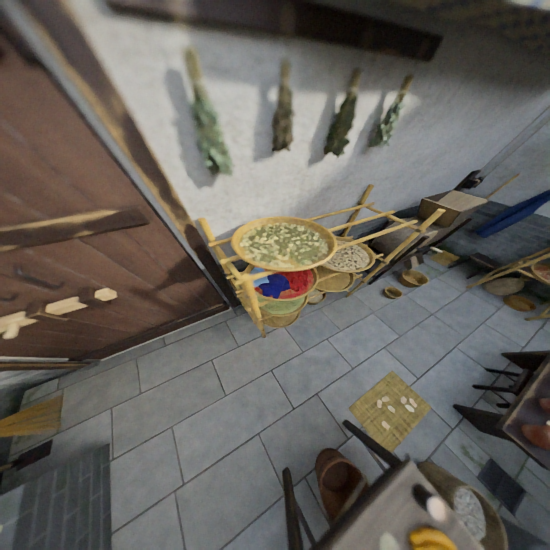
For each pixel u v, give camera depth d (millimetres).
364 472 1062
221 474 1040
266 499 980
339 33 471
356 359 1521
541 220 1753
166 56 389
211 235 825
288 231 876
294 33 435
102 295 808
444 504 594
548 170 1584
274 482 1024
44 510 741
